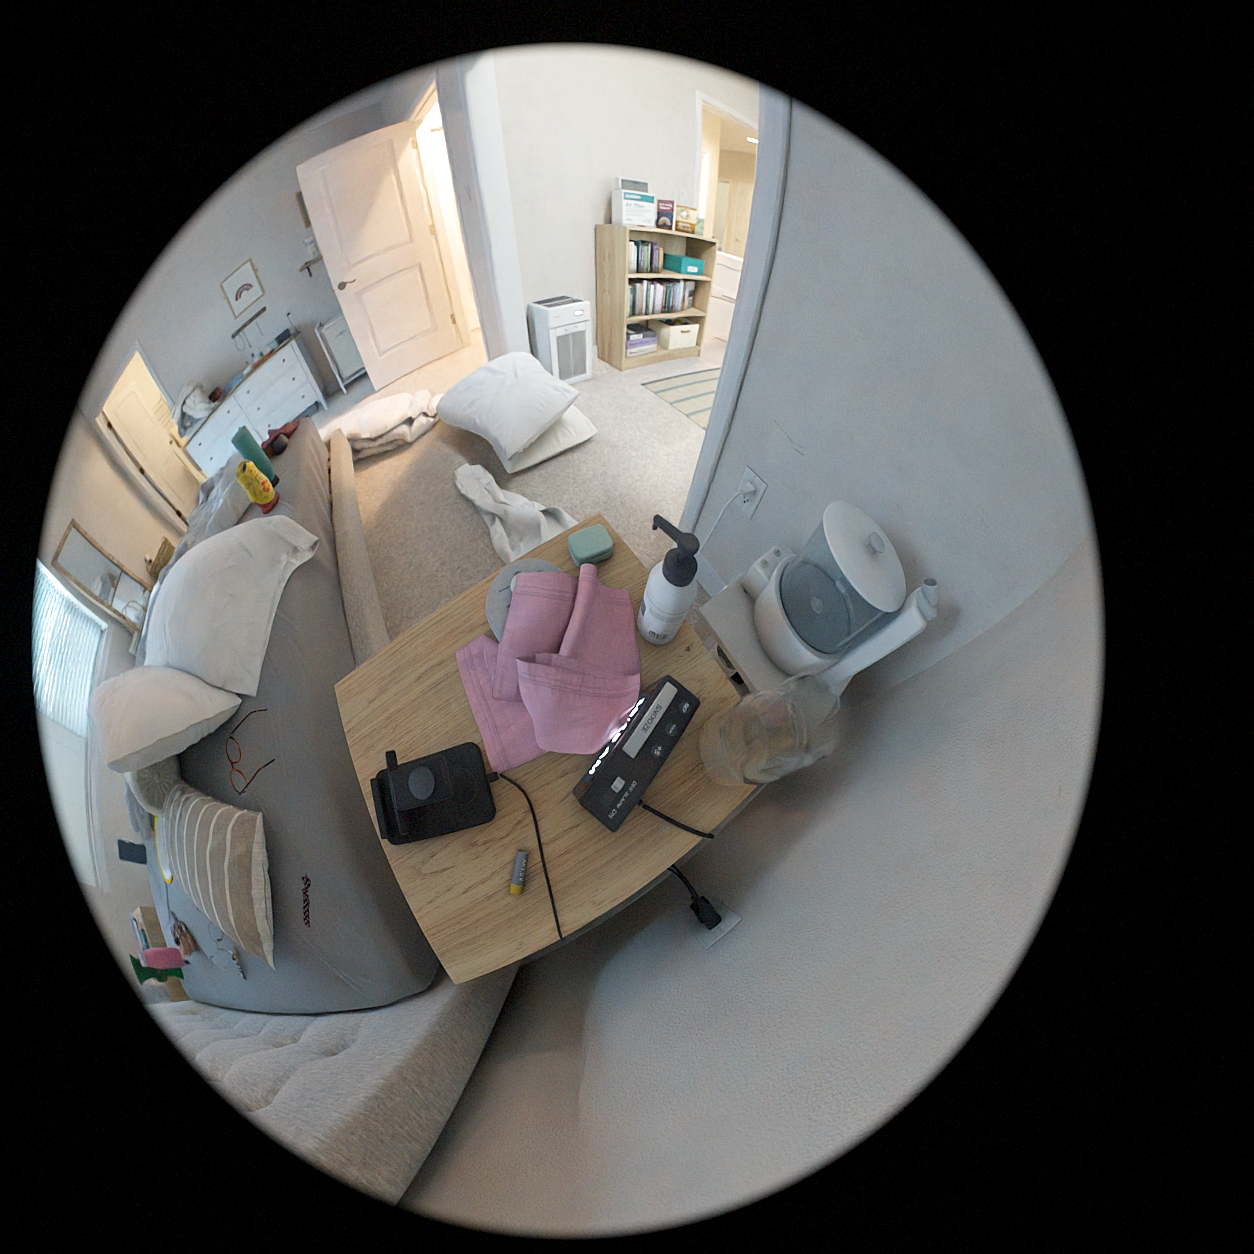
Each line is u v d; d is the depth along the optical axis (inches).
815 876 11.18
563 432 48.03
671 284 47.60
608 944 19.69
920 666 15.32
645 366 65.47
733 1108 2.51
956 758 6.90
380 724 15.21
